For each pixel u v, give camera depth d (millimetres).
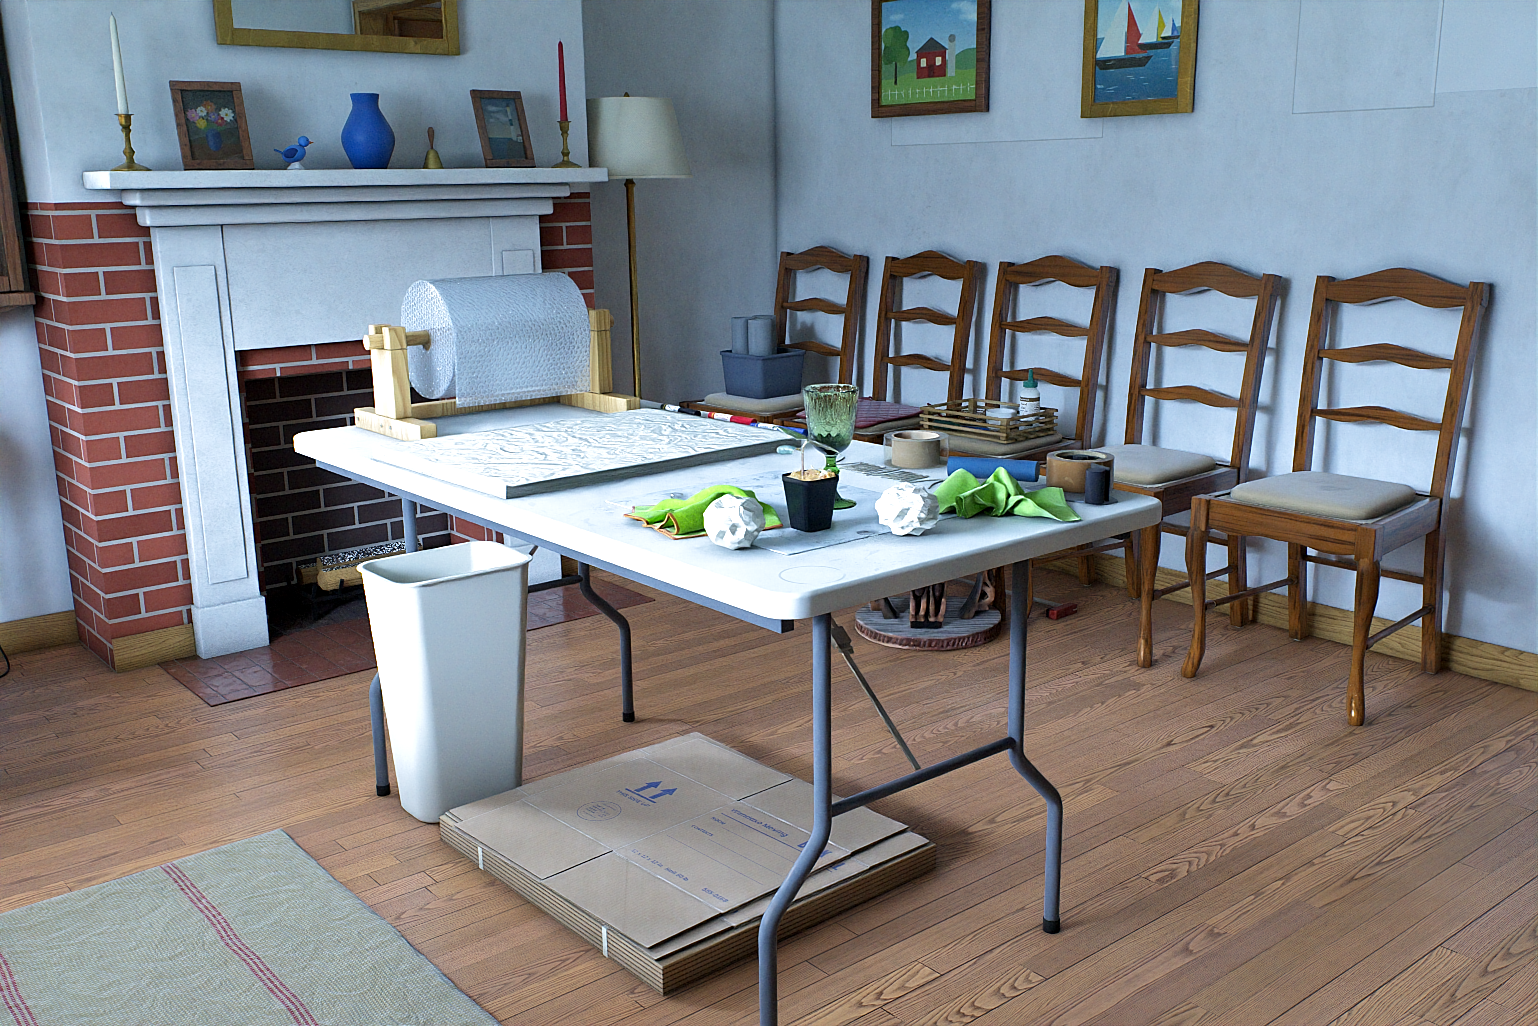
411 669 2662
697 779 2792
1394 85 3407
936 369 4558
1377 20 3414
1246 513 3312
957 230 4552
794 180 5117
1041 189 4267
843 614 4046
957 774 2957
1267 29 3632
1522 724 3179
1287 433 3770
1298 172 3629
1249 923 2358
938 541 1895
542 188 4043
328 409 4191
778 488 2226
